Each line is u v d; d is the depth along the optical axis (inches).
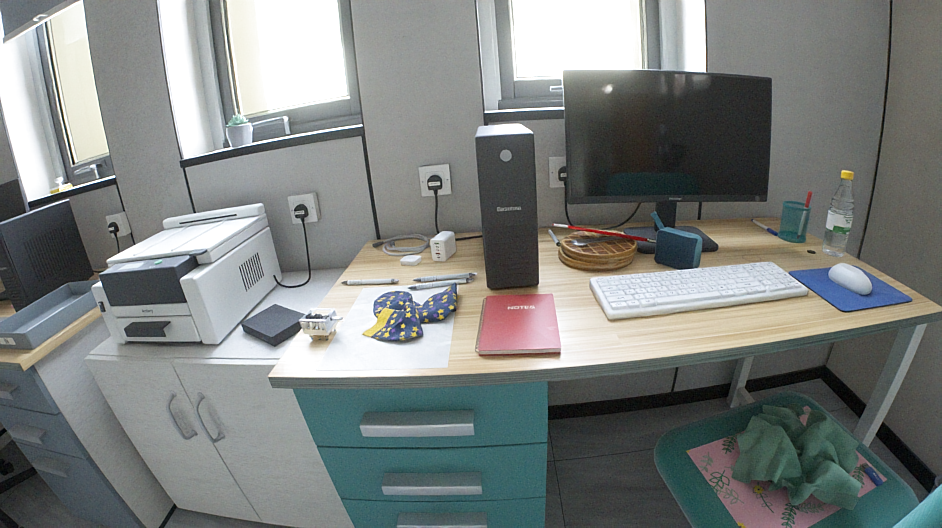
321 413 25.27
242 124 43.51
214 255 32.63
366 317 29.47
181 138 42.40
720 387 55.71
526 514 29.51
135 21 35.37
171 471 36.84
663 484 44.26
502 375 22.69
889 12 33.72
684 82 33.17
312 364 24.18
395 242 45.00
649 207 45.42
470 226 46.50
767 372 55.47
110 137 40.98
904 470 35.93
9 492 38.21
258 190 44.58
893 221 40.28
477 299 30.95
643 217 45.91
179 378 31.11
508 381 22.86
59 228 38.54
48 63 42.98
